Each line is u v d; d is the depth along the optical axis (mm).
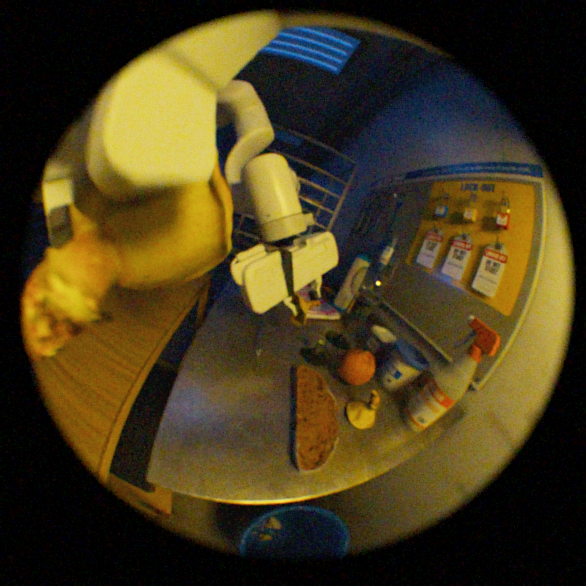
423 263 422
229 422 143
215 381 189
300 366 267
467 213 265
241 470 91
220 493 57
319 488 87
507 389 92
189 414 127
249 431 142
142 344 217
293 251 251
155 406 429
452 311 300
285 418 178
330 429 167
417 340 391
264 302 239
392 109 719
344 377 263
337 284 915
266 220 222
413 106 478
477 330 167
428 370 302
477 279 239
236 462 98
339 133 1891
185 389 153
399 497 124
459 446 119
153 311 304
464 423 148
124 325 219
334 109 1347
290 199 217
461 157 275
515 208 121
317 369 299
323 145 869
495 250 193
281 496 72
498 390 113
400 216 577
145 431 298
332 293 760
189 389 156
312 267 290
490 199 196
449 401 154
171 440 86
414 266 466
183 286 462
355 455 138
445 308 323
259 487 78
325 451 132
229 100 177
